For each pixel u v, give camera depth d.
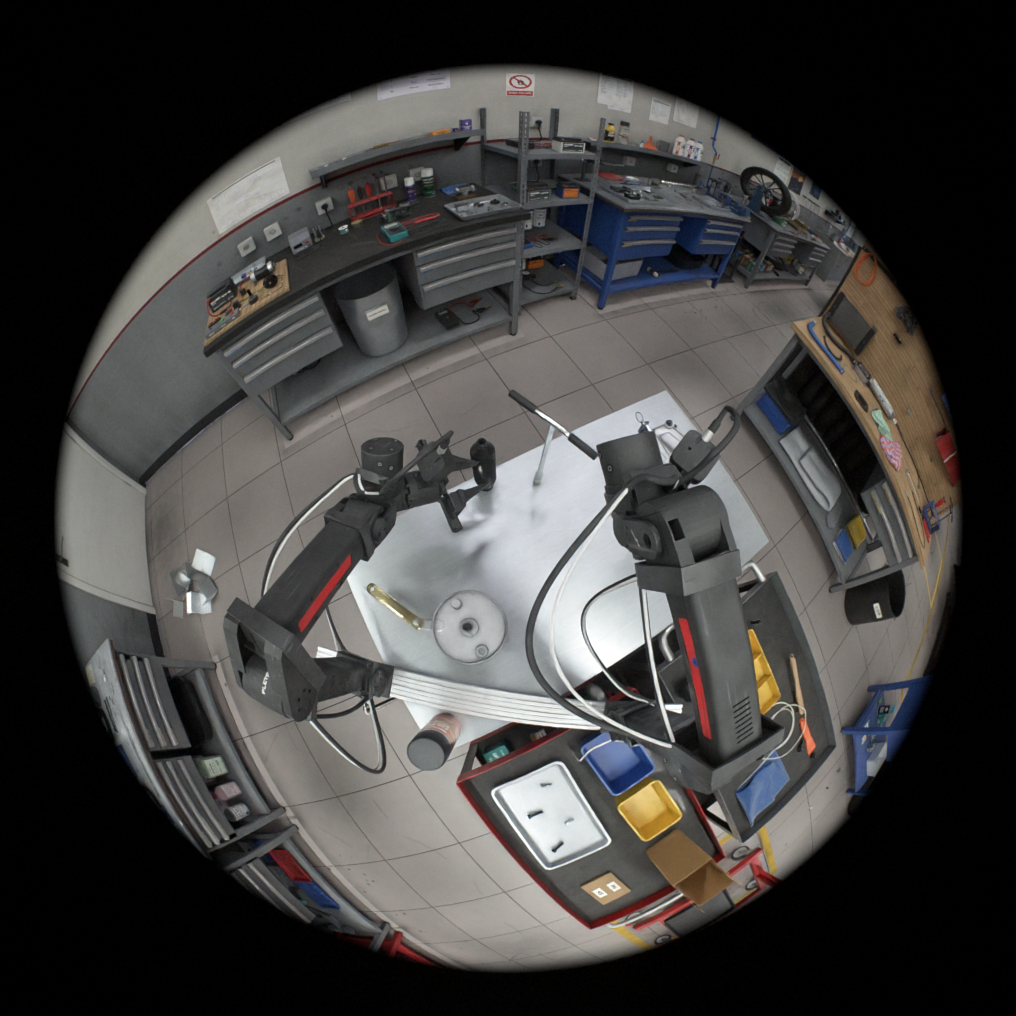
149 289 0.785
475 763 1.383
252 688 0.291
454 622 0.683
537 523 0.799
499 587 0.754
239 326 1.060
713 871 0.464
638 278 2.175
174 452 1.870
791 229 1.840
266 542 1.693
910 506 0.864
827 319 1.209
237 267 1.178
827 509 1.555
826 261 2.736
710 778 0.216
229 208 0.791
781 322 2.419
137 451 1.550
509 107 0.938
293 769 1.305
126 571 1.321
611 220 1.605
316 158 0.848
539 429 1.909
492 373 2.030
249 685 0.292
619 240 1.667
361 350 1.867
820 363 1.149
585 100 0.910
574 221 1.875
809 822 1.036
